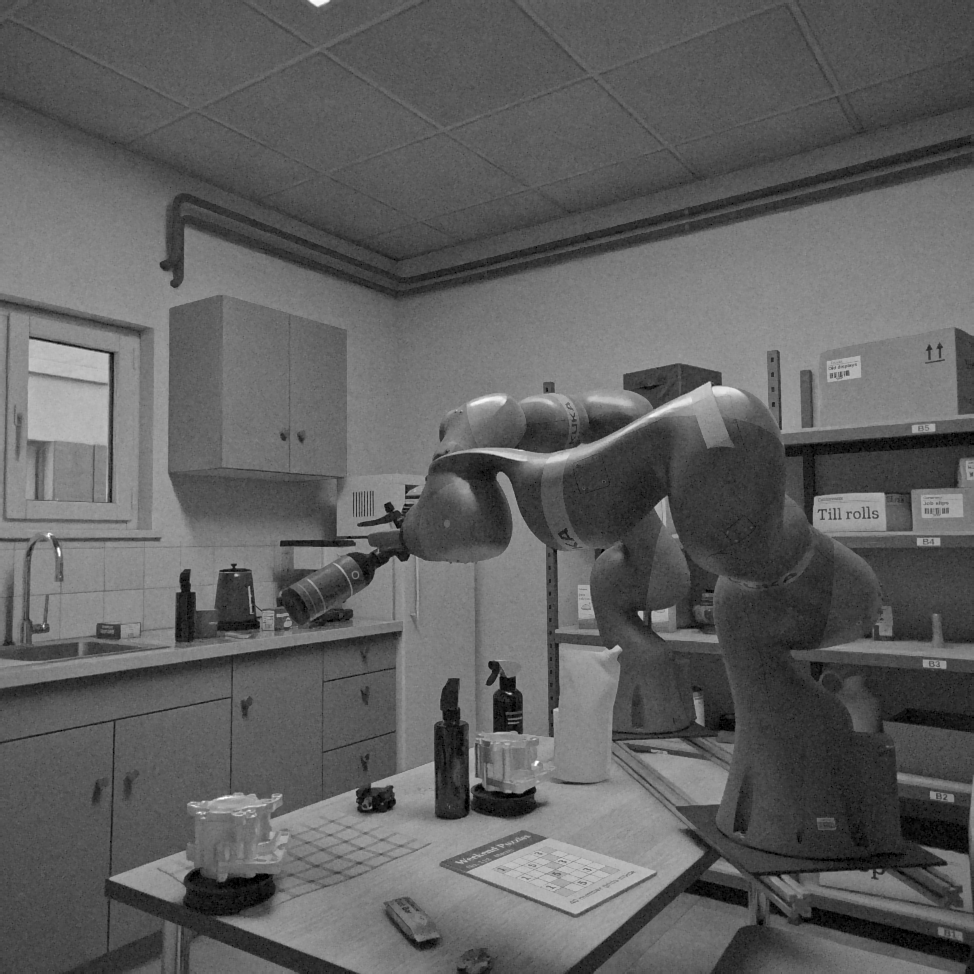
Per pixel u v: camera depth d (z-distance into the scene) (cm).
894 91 281.7
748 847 123.7
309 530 381.2
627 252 363.9
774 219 328.4
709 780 170.7
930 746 256.7
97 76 267.6
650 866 126.2
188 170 333.0
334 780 308.1
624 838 138.0
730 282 337.2
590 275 373.8
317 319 391.1
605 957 103.3
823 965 152.8
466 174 337.9
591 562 367.2
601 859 127.7
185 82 270.7
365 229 395.4
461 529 114.5
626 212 365.0
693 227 342.1
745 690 128.9
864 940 260.2
